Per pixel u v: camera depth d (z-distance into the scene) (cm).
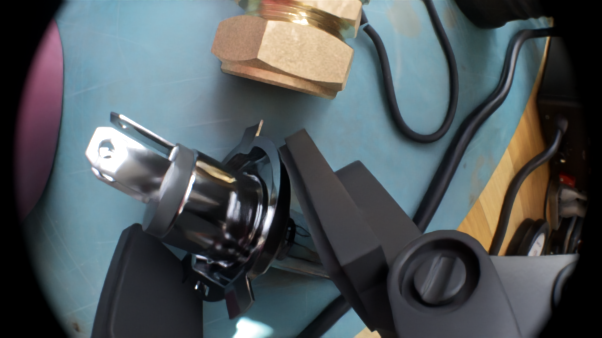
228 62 5.3
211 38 7.2
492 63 10.7
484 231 13.1
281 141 8.4
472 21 9.7
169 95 7.1
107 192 7.0
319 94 5.6
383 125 9.3
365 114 9.0
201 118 7.6
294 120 8.4
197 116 7.5
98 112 6.5
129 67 6.5
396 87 9.2
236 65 5.2
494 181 12.5
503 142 11.9
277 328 9.7
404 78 9.2
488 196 12.5
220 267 6.2
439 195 9.8
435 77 9.7
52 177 6.1
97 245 7.1
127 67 6.5
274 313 9.5
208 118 7.6
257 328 9.5
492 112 10.2
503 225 12.9
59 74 5.2
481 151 11.3
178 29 6.8
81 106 6.2
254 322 9.4
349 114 8.9
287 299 9.6
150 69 6.8
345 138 9.0
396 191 10.0
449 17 9.4
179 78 7.1
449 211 11.2
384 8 8.5
